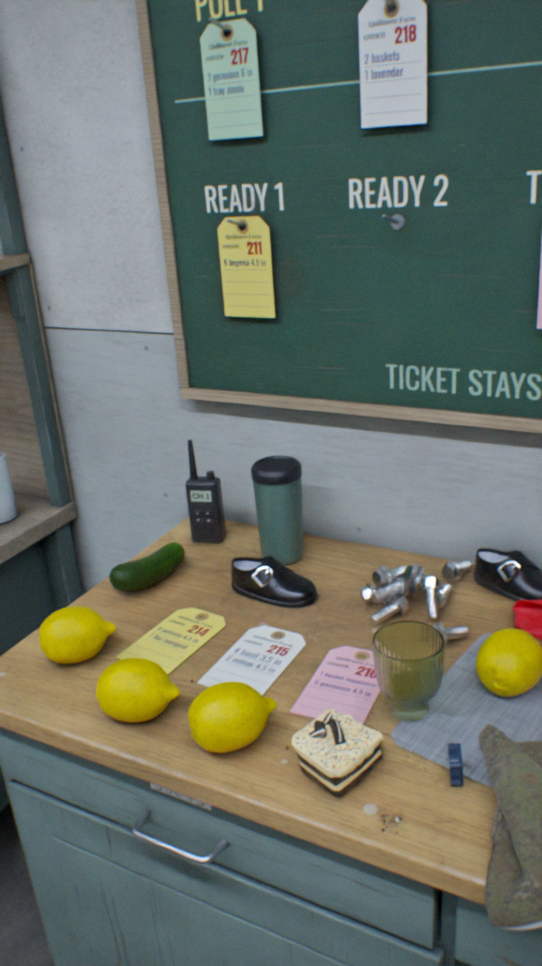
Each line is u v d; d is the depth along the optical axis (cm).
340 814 81.9
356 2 102.3
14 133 138.8
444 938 83.4
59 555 165.4
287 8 106.7
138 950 110.6
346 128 109.0
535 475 117.2
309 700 98.6
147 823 98.6
